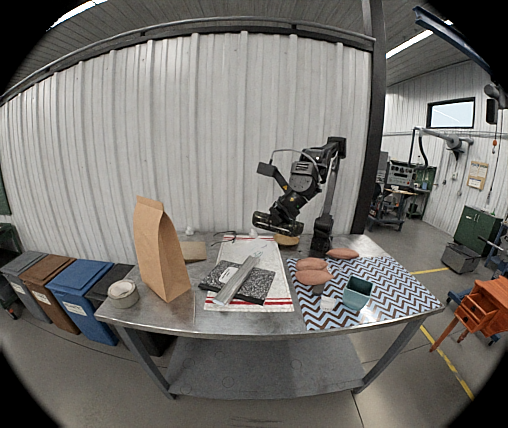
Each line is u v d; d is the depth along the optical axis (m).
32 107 0.737
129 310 0.505
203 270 0.747
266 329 0.490
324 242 0.892
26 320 0.991
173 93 0.833
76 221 1.101
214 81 0.819
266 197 1.069
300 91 0.845
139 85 0.798
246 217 1.114
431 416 0.555
